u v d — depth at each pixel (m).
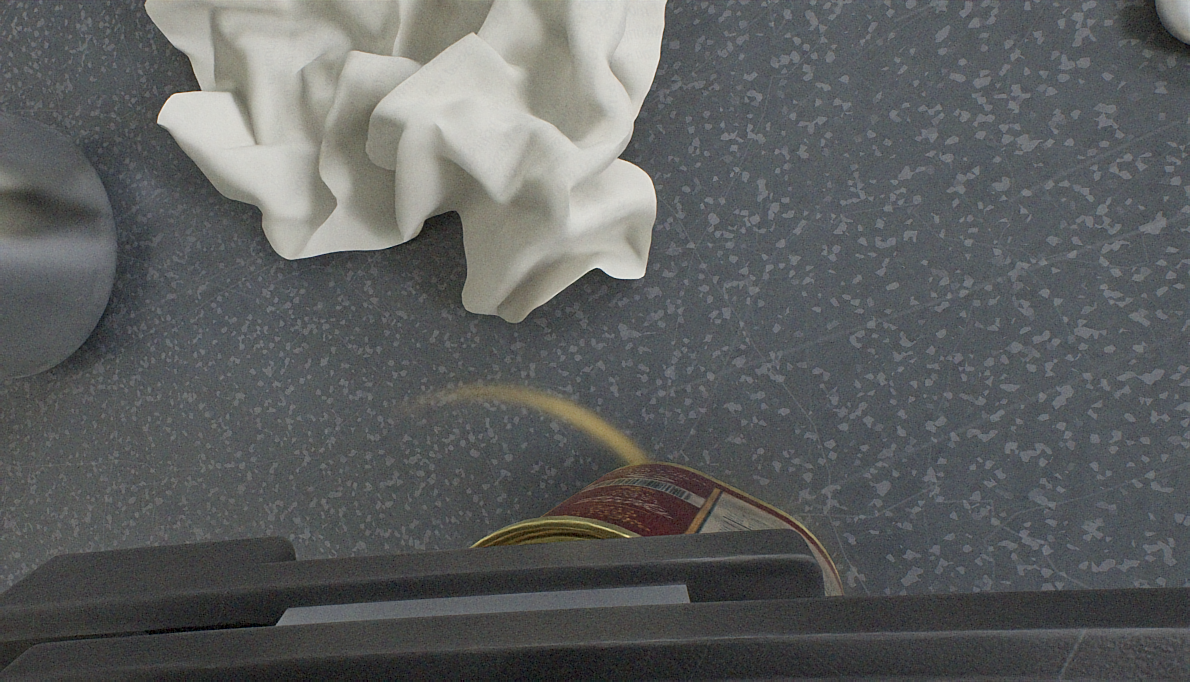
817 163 0.200
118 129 0.262
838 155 0.198
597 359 0.217
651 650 0.083
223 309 0.252
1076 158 0.184
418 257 0.232
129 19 0.259
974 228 0.190
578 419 0.218
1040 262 0.187
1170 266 0.180
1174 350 0.180
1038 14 0.186
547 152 0.186
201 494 0.256
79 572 0.121
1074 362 0.185
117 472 0.265
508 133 0.190
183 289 0.256
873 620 0.082
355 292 0.238
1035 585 0.189
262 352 0.248
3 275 0.221
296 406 0.245
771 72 0.202
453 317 0.229
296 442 0.245
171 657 0.093
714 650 0.082
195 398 0.256
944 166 0.192
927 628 0.080
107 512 0.267
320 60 0.235
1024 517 0.189
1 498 0.280
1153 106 0.180
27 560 0.277
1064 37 0.185
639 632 0.085
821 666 0.081
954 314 0.192
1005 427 0.189
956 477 0.192
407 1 0.219
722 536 0.103
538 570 0.102
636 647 0.083
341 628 0.094
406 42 0.222
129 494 0.264
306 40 0.232
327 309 0.241
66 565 0.124
